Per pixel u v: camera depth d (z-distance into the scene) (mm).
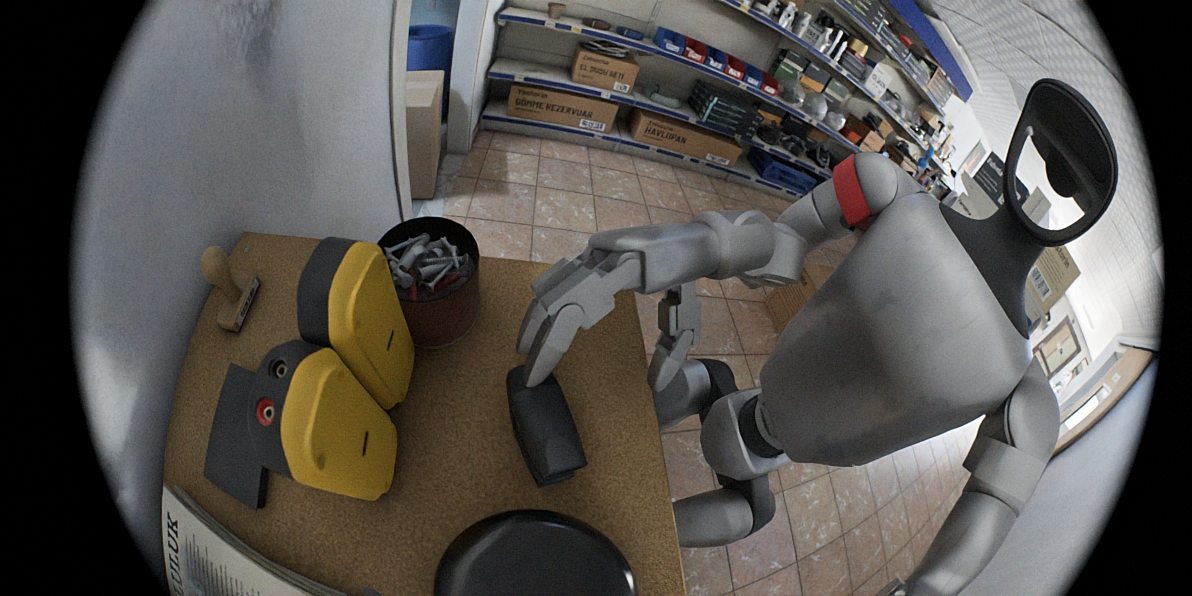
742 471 395
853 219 287
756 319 1723
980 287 152
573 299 189
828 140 2736
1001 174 803
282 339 195
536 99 1944
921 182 2657
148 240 74
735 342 1571
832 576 880
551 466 177
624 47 1900
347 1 290
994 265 147
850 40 1745
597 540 153
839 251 2687
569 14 1784
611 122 2150
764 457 398
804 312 328
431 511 175
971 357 149
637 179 2218
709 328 1575
